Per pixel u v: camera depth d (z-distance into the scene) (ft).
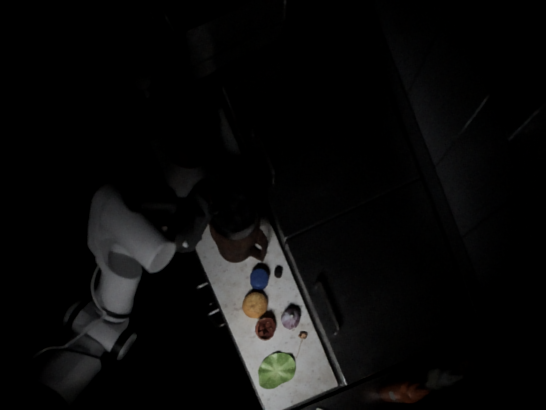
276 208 2.537
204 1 2.153
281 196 2.530
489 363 2.134
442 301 2.560
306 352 2.754
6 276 5.684
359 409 2.778
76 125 4.288
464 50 1.938
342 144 2.493
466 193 2.337
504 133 1.916
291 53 2.454
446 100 2.184
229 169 2.661
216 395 5.053
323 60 2.453
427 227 2.523
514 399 2.659
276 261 2.705
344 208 2.526
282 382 2.743
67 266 5.649
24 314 5.725
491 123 1.963
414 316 2.573
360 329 2.589
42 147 4.789
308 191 2.523
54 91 3.811
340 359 2.609
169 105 2.636
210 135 2.412
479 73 1.910
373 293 2.567
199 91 2.623
